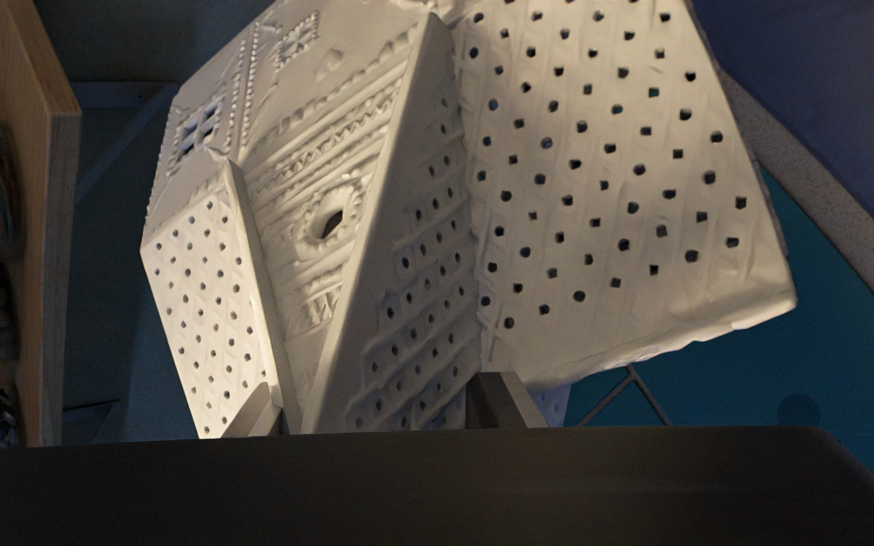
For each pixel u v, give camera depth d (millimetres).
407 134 114
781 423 448
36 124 336
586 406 600
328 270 123
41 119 324
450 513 54
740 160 97
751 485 53
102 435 924
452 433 66
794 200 399
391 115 123
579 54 107
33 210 384
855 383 396
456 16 118
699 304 107
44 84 321
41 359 470
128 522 59
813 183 387
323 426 108
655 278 110
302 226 133
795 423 439
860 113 346
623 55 102
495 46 115
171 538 56
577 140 112
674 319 110
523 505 54
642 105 103
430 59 117
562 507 53
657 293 111
